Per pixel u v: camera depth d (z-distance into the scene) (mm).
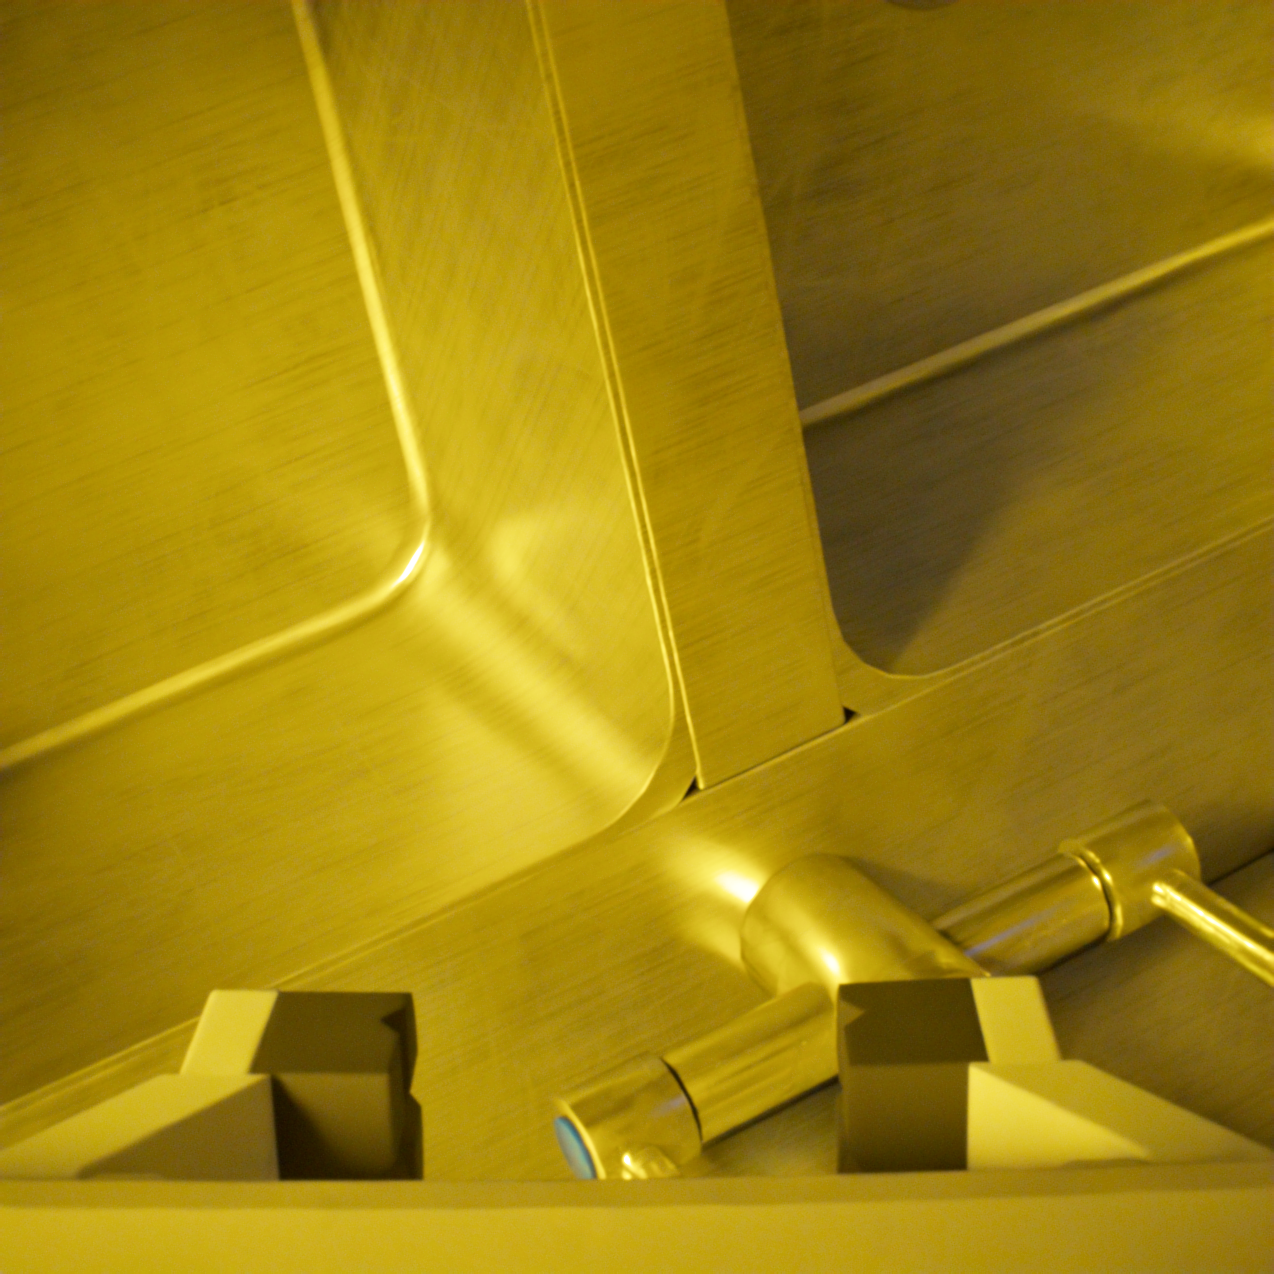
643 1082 758
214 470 871
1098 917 807
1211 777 894
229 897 789
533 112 700
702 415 745
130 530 865
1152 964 882
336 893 781
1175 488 890
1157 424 929
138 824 830
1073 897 804
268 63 828
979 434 945
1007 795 852
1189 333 982
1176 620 859
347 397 884
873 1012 192
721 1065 765
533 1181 152
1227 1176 148
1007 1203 146
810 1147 838
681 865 800
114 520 861
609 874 789
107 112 809
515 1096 804
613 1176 750
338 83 833
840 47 922
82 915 794
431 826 801
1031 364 983
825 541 901
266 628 901
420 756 835
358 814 814
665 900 803
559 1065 807
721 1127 767
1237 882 910
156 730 876
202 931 776
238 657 899
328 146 848
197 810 831
